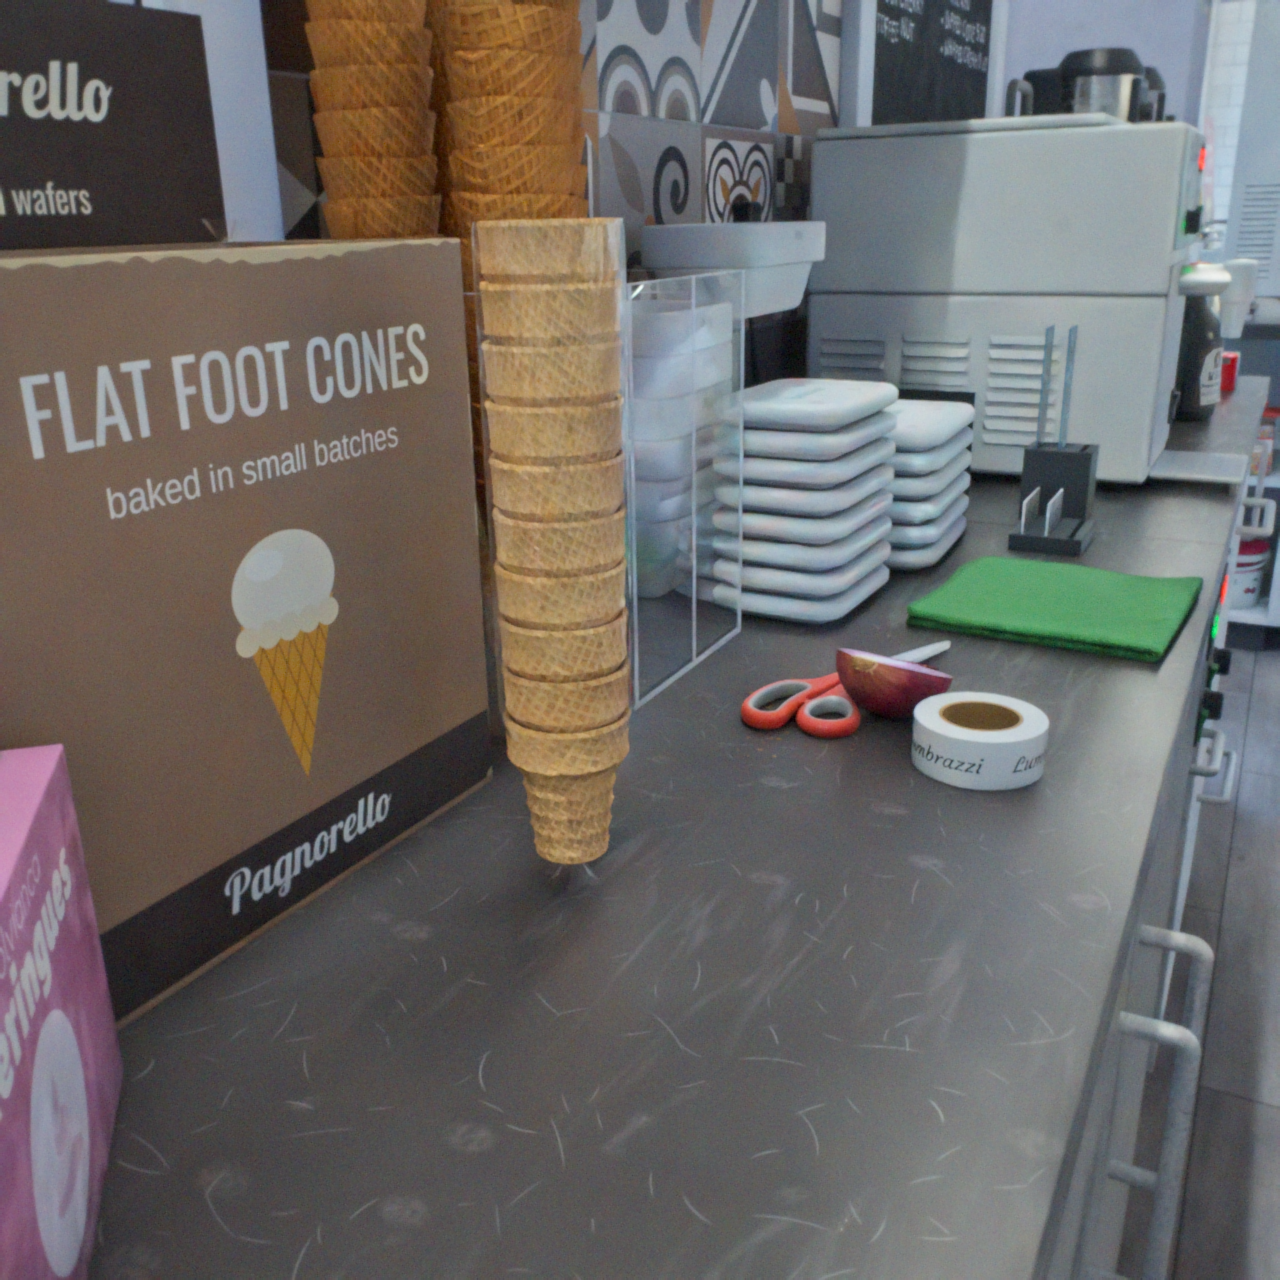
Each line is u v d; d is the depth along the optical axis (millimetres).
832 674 837
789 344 1548
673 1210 404
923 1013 500
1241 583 3508
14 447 423
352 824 611
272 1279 381
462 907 585
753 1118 444
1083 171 1299
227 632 520
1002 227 1353
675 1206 406
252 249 502
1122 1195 1183
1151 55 2208
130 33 620
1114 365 1342
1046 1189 409
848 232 1433
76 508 448
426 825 665
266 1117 450
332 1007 513
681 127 1250
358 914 581
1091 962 531
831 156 1416
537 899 590
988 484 1446
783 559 950
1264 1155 1675
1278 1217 1572
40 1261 330
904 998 510
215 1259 389
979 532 1234
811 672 871
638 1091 459
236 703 531
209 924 536
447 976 532
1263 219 3250
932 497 1099
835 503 925
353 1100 458
